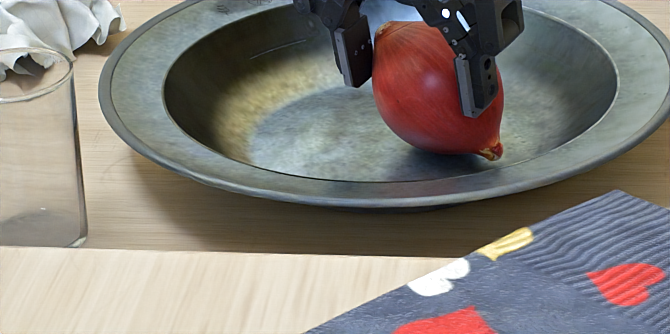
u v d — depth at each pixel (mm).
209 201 850
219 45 949
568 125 880
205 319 269
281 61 970
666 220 282
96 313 272
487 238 803
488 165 863
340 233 814
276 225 824
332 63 979
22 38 972
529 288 263
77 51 1046
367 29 865
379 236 809
